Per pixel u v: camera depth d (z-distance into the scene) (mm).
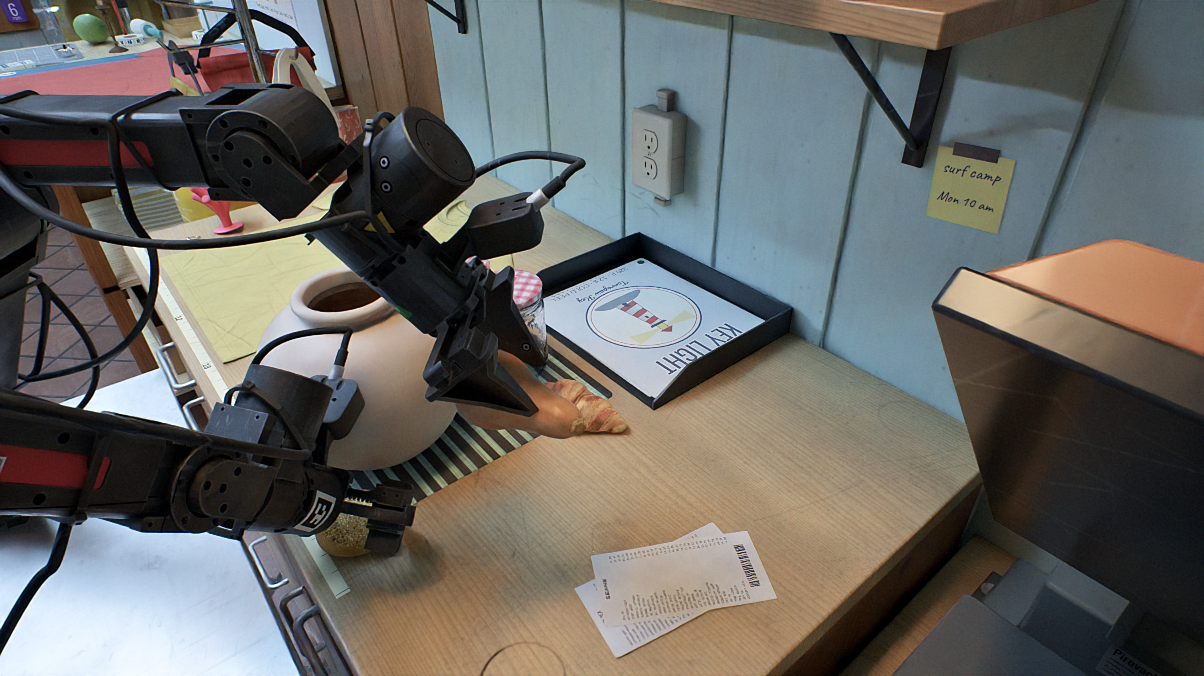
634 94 1027
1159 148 566
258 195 442
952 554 853
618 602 612
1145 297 242
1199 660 581
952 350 298
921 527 678
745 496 712
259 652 578
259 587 631
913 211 752
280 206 445
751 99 865
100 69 2009
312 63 1667
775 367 890
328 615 609
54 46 2378
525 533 679
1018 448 357
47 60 2218
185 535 681
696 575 633
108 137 427
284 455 383
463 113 1456
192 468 418
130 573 646
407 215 453
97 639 591
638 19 964
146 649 583
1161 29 537
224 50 2184
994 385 302
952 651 589
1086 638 634
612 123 1091
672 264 1090
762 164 890
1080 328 244
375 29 1635
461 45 1359
